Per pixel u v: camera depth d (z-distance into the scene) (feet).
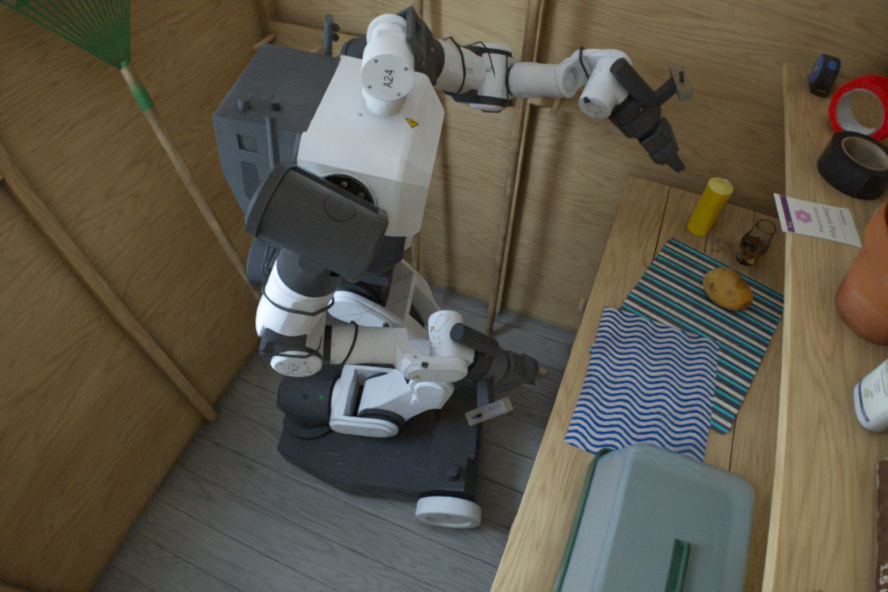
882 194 2.508
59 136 3.239
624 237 4.054
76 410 4.110
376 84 2.115
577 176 4.901
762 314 3.643
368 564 5.149
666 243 4.017
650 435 3.097
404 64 2.047
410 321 3.589
